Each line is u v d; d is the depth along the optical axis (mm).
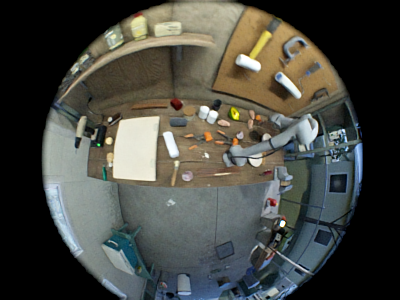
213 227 1359
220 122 571
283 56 124
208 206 1389
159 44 105
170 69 323
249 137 641
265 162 648
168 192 1307
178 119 495
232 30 99
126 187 1176
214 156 574
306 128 144
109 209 817
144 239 1095
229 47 184
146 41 87
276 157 683
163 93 508
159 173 504
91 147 402
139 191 1218
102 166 421
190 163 543
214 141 585
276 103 485
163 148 524
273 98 445
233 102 617
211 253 1275
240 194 1509
